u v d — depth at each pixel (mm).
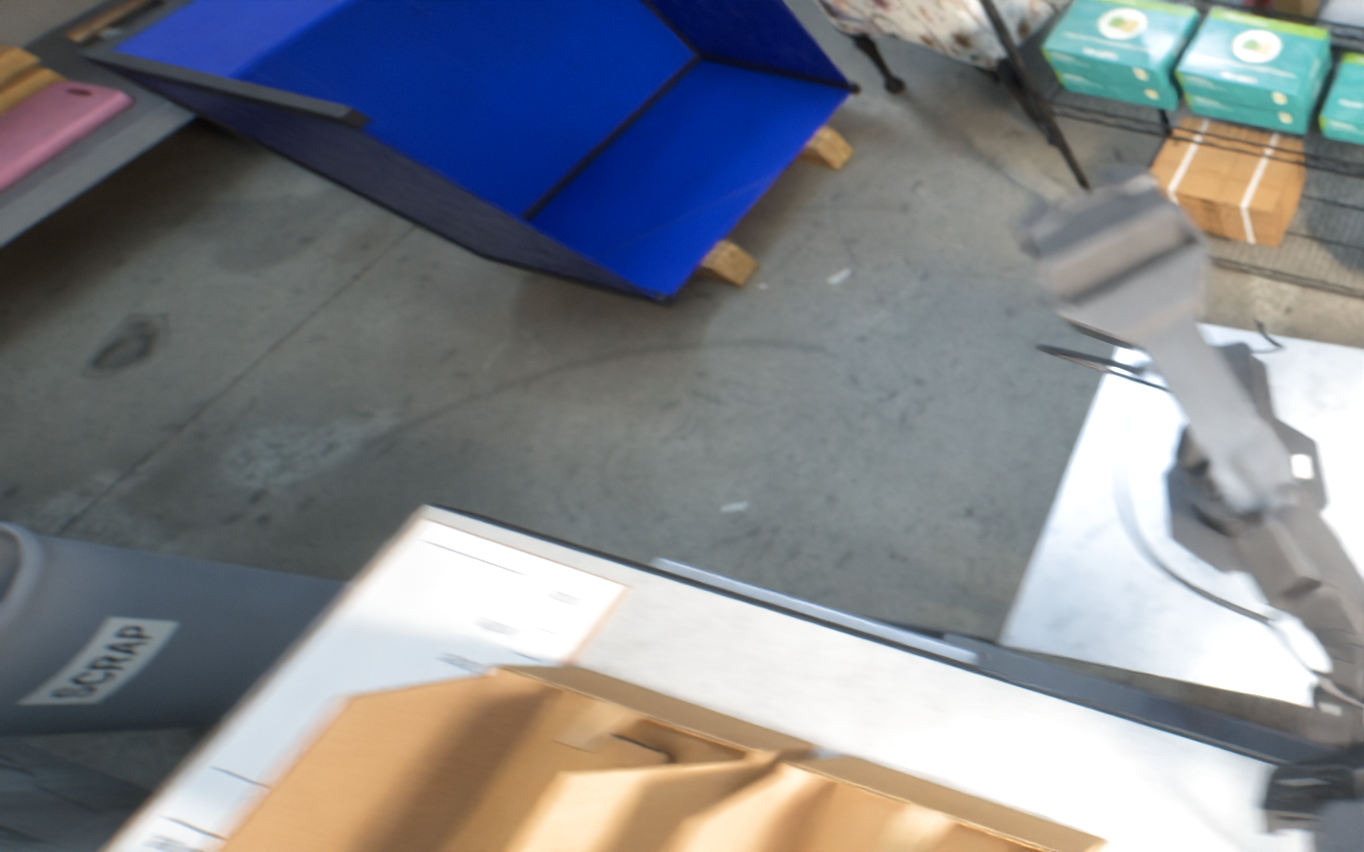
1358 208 1756
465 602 545
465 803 474
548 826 364
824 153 1935
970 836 474
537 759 490
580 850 376
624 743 479
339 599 1352
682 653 532
